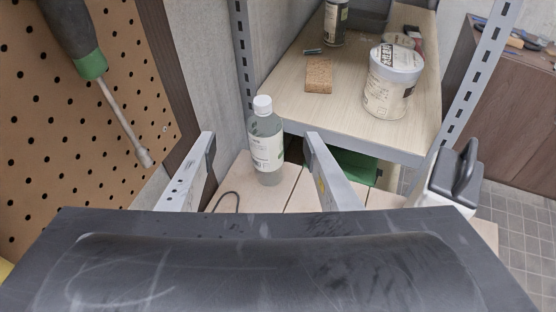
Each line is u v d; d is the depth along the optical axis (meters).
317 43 0.828
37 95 0.200
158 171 0.429
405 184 1.602
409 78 0.525
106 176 0.301
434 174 0.369
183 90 0.426
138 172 0.353
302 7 0.854
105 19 0.242
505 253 1.269
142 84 0.319
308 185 0.621
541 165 1.275
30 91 0.192
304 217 0.082
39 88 0.200
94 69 0.214
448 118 0.457
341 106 0.647
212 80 0.505
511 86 1.089
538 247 1.256
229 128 0.623
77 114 0.245
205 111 0.513
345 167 0.865
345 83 0.700
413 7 1.011
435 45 0.821
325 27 0.786
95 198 0.291
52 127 0.222
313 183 0.624
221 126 0.586
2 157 0.180
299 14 0.846
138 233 0.073
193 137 0.490
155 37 0.337
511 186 1.526
